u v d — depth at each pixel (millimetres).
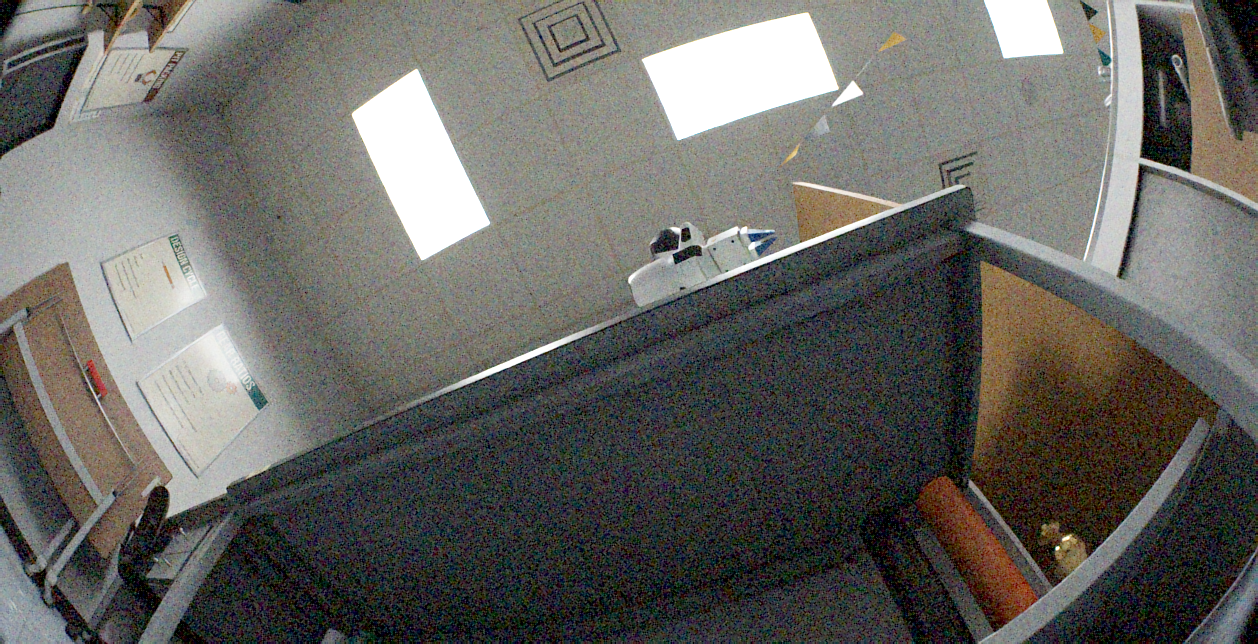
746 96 2314
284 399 2331
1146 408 302
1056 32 1733
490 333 2939
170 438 1365
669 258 863
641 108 2358
